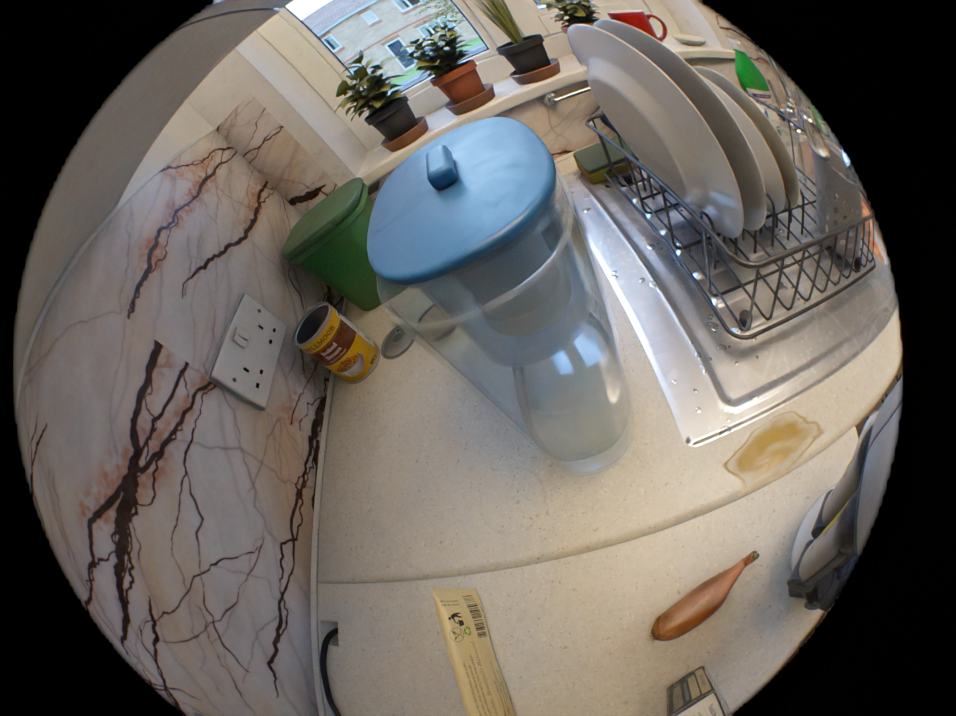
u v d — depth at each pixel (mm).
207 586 261
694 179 238
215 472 335
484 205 147
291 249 492
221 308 418
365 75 461
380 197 214
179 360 338
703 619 170
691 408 282
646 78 182
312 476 466
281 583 345
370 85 474
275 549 362
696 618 170
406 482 402
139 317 296
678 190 287
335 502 440
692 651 173
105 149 116
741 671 126
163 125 213
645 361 331
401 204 190
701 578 207
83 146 66
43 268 113
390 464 427
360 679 286
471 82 479
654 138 238
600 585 249
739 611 170
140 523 226
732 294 312
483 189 155
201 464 322
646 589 227
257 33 398
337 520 422
